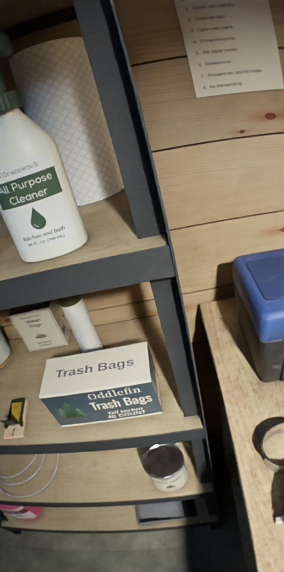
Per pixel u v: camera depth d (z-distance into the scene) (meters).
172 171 0.647
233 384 0.601
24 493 0.865
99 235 0.406
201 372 1.017
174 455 0.780
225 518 1.088
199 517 1.023
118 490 0.836
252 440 0.495
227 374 0.625
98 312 0.863
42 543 1.113
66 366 0.613
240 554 0.947
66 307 0.679
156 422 0.592
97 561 1.024
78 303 0.685
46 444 0.593
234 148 0.616
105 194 0.528
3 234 0.509
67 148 0.471
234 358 0.654
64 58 0.392
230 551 0.967
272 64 0.502
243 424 0.525
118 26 0.213
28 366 0.796
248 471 0.452
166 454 0.788
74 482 0.879
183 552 1.005
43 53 0.379
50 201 0.340
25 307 0.784
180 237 0.738
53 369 0.613
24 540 1.129
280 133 0.597
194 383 0.528
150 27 0.470
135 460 0.910
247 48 0.486
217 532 1.046
